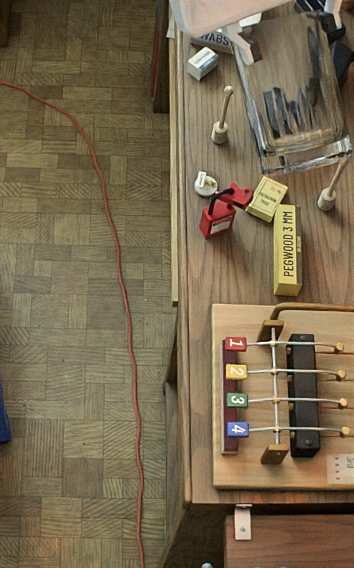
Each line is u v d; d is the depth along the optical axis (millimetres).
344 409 1088
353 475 1052
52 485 1720
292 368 1069
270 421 1074
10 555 1655
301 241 1169
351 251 1208
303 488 1047
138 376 1832
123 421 1788
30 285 1901
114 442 1768
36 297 1890
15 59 2159
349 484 1047
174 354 1632
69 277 1916
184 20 830
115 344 1858
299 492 1059
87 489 1722
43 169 2028
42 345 1844
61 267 1925
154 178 2040
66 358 1836
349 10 1402
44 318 1870
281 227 1175
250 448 1058
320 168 1263
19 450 1745
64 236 1958
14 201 1986
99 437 1770
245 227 1211
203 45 1340
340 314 1143
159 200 2016
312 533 1059
